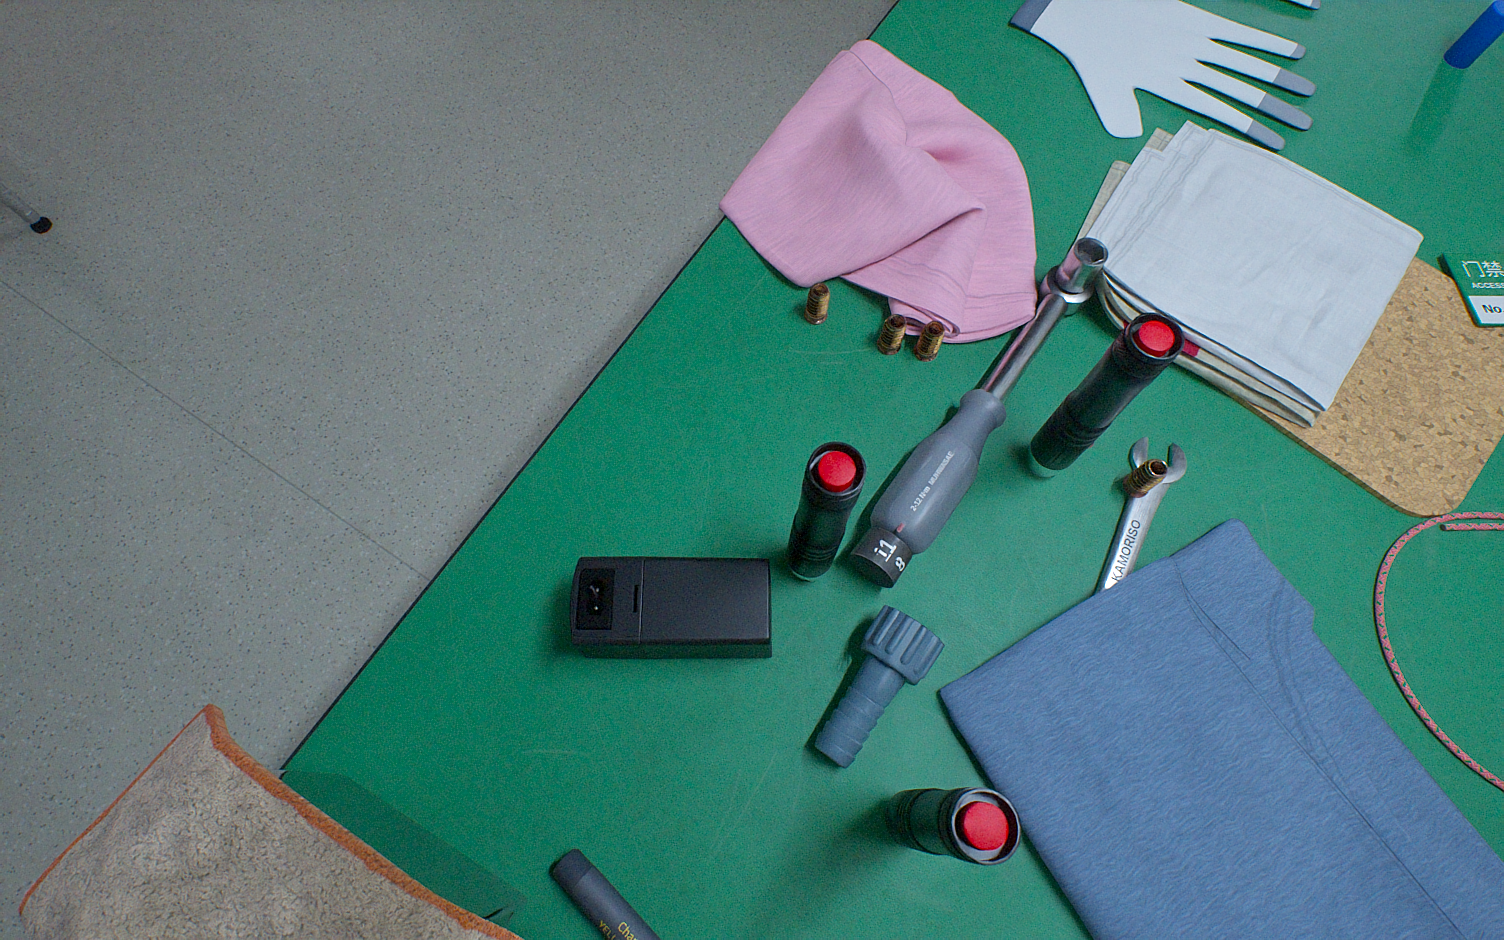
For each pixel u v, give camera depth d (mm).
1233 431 448
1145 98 546
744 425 449
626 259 1404
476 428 1275
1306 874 354
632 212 1445
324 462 1252
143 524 1211
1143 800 365
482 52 1600
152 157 1491
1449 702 391
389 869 261
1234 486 435
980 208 460
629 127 1524
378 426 1276
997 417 427
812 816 370
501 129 1521
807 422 449
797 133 520
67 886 269
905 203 457
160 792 276
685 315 477
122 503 1224
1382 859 355
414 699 390
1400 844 363
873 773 378
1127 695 380
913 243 476
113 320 1352
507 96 1554
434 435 1270
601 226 1432
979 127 520
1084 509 430
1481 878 359
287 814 267
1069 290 458
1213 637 395
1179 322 460
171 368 1316
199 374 1312
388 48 1603
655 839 366
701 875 361
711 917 354
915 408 453
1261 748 375
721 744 383
